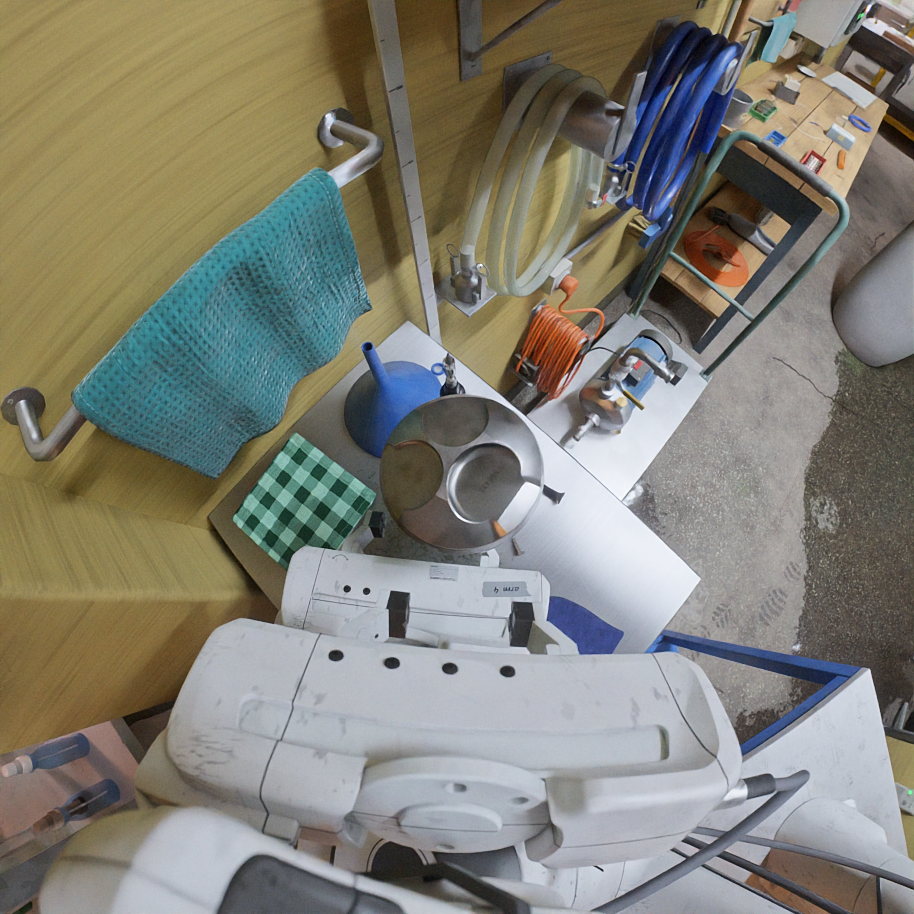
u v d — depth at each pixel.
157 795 0.084
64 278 0.199
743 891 0.118
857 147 0.769
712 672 1.209
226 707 0.110
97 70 0.129
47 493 0.278
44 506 0.263
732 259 1.433
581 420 1.297
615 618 0.491
